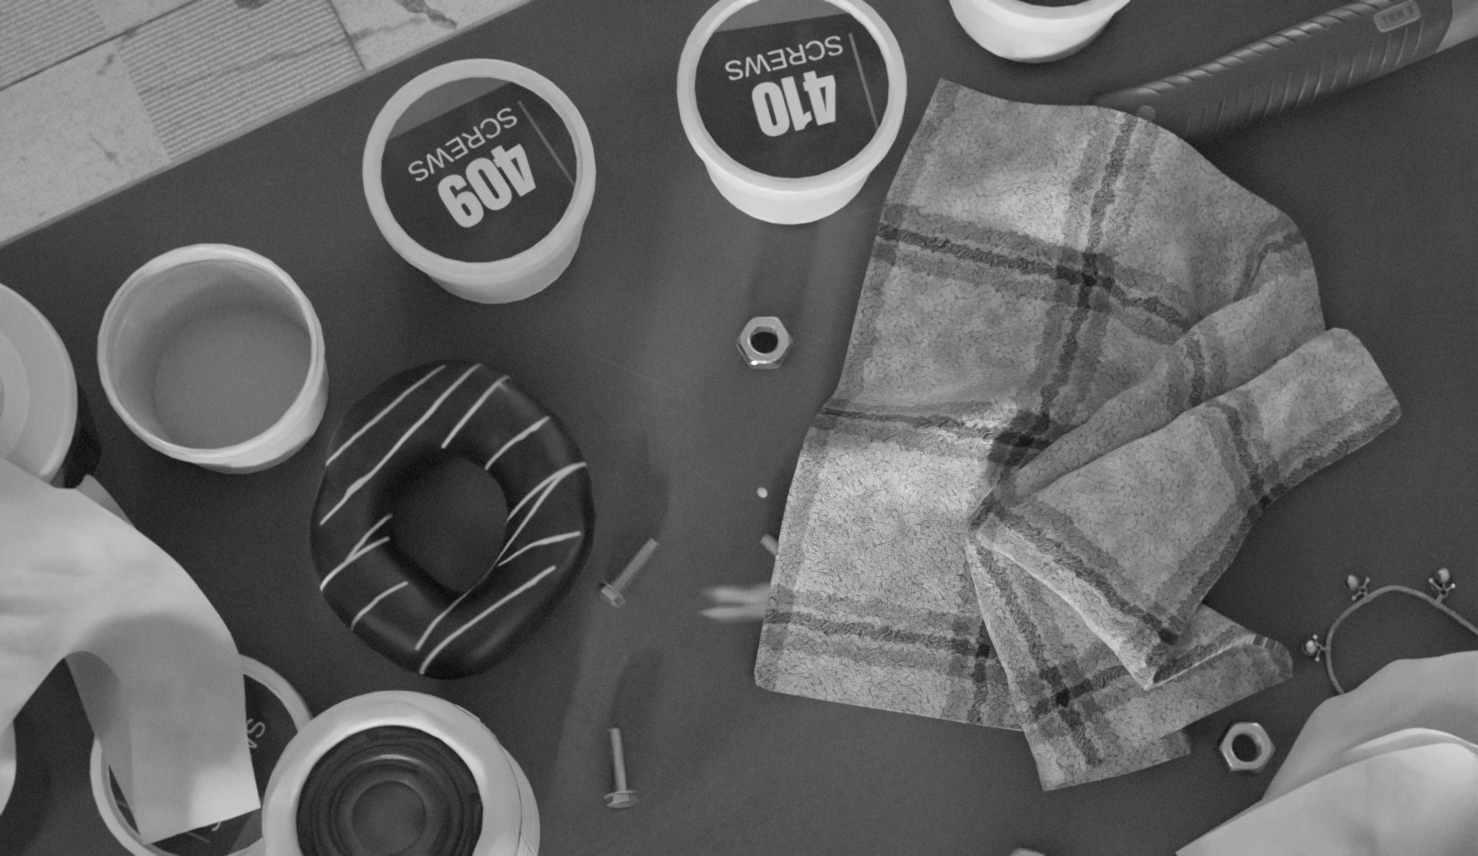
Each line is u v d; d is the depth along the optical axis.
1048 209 0.955
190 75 1.826
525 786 0.889
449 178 0.914
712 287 0.972
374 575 0.919
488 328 0.969
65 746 0.938
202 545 0.952
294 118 0.983
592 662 0.945
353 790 0.837
